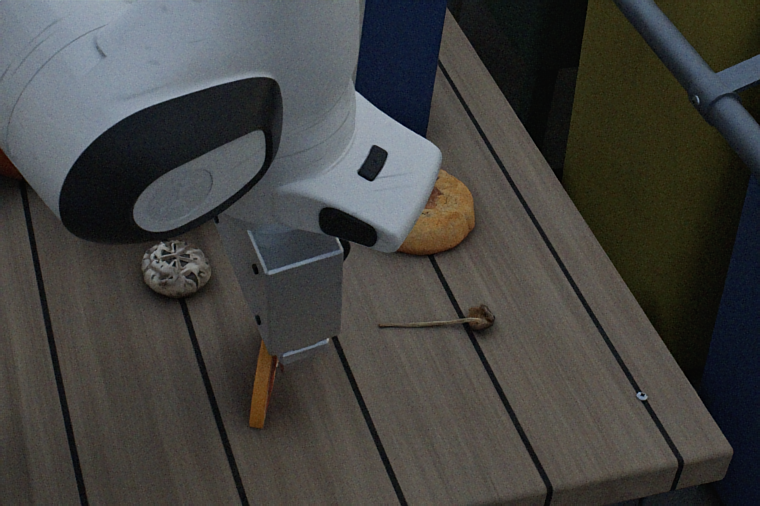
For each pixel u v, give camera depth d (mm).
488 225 1083
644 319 1016
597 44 2157
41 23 644
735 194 1942
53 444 836
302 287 786
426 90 1131
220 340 936
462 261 1043
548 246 1072
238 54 643
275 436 872
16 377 877
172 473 833
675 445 914
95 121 615
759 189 1764
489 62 2834
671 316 2057
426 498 848
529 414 921
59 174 618
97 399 873
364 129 763
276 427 879
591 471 885
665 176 1993
